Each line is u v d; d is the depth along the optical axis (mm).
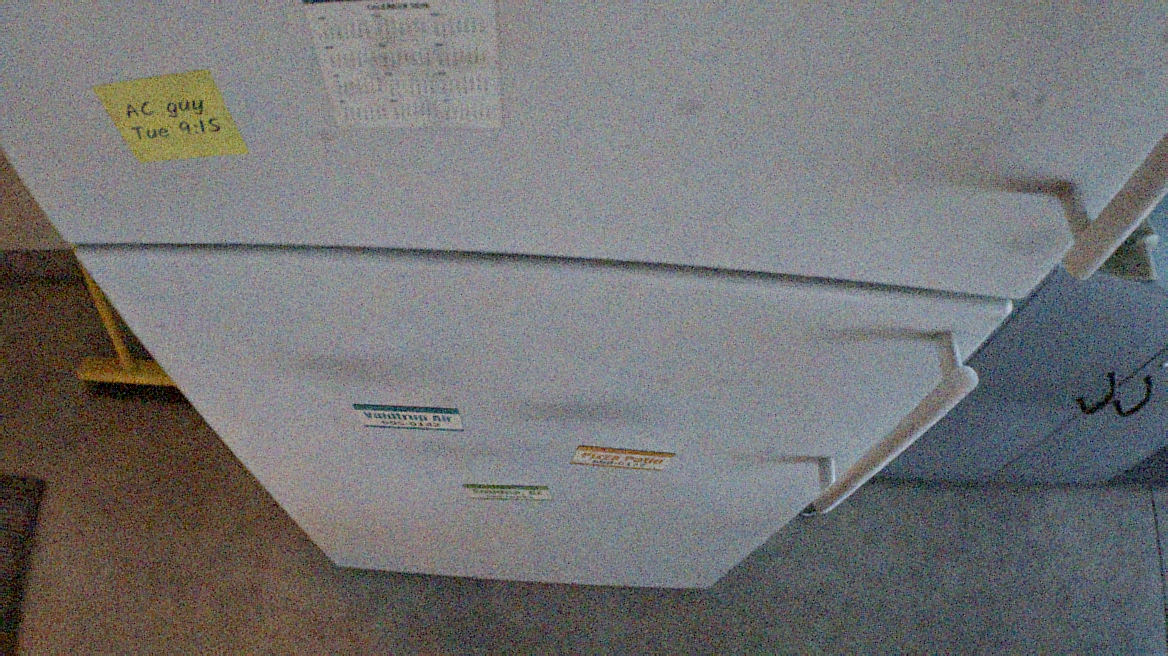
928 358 646
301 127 441
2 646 1500
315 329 671
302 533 1668
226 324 670
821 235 506
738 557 1321
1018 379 1231
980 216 465
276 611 1588
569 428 836
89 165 471
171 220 530
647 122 425
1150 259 887
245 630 1567
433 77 401
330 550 1456
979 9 314
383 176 482
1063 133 381
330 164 473
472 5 353
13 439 1745
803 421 785
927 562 1649
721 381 714
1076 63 330
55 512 1666
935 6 319
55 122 429
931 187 446
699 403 760
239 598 1598
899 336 617
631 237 527
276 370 750
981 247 495
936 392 598
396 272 584
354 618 1588
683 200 487
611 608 1608
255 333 683
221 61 390
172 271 593
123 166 473
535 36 372
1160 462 1558
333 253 574
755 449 861
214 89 410
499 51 383
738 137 429
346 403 812
